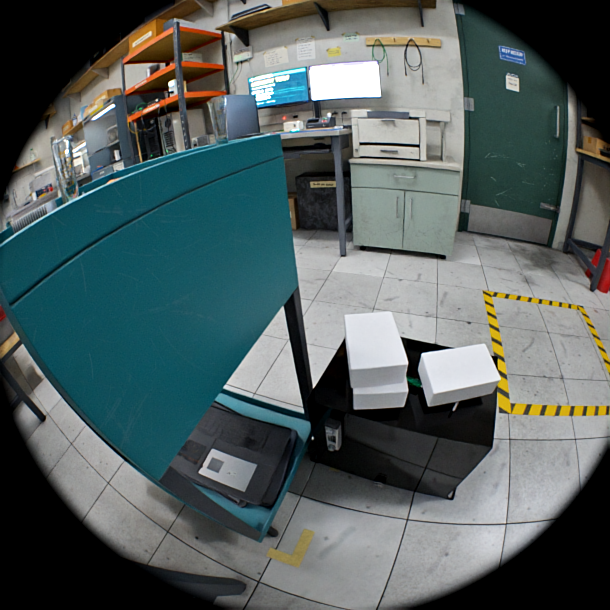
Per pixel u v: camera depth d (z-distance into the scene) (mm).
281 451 639
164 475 224
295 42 1607
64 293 133
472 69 1331
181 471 576
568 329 1048
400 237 1700
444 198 1469
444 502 586
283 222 418
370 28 1390
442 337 1145
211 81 1974
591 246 1558
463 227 2043
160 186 200
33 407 733
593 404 680
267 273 395
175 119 1857
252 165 320
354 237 1810
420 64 1421
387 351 479
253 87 1772
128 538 475
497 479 598
